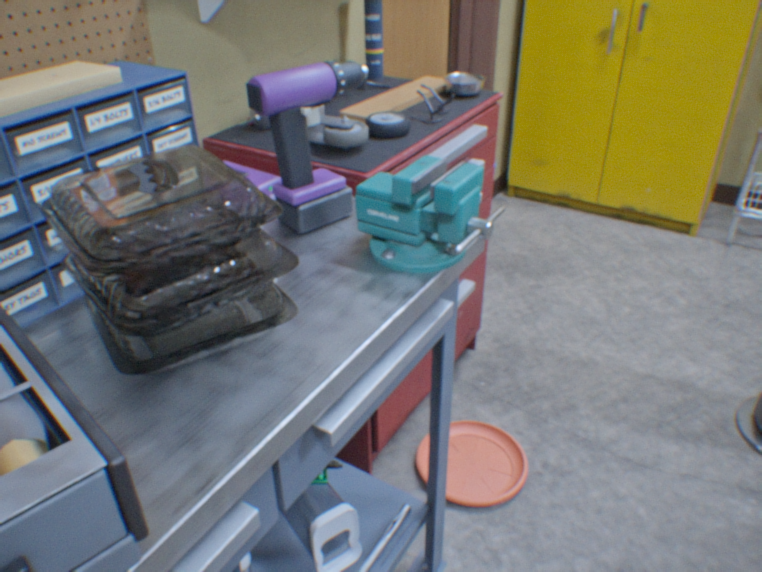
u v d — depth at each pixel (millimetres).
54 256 838
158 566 557
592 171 2952
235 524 637
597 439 1834
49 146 854
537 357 2155
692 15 2459
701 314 2353
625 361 2130
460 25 2751
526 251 2779
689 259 2697
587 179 2983
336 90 981
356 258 968
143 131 903
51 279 843
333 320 830
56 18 1087
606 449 1801
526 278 2588
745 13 2367
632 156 2824
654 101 2673
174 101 934
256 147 1382
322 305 860
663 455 1778
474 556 1521
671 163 2750
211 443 649
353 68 996
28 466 452
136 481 609
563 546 1540
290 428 684
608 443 1820
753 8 2347
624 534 1565
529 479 1714
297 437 702
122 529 486
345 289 893
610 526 1585
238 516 645
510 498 1662
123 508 481
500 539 1559
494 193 3245
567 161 2994
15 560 431
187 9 1341
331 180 1041
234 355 771
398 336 861
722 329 2273
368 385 811
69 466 451
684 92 2597
